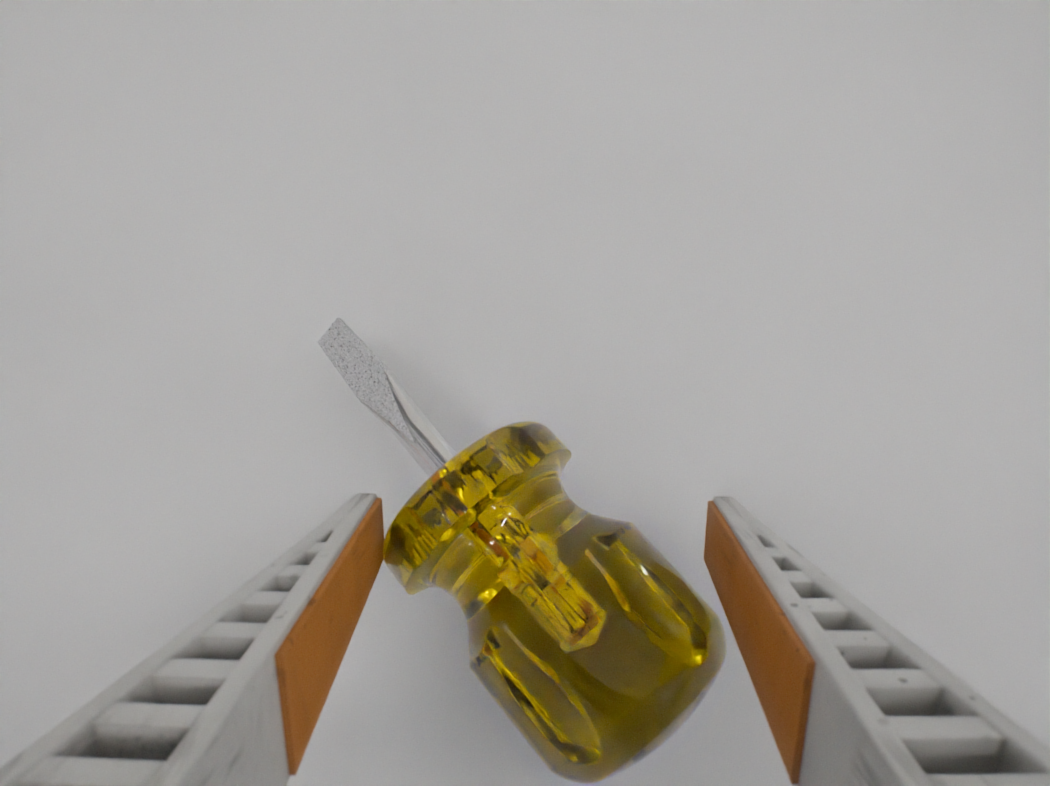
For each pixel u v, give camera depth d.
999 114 0.184
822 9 0.200
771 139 0.189
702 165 0.189
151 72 0.221
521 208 0.191
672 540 0.161
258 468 0.177
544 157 0.195
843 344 0.170
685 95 0.196
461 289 0.186
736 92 0.195
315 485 0.174
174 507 0.176
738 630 0.117
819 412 0.166
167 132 0.213
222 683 0.081
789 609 0.096
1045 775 0.065
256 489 0.175
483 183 0.195
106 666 0.166
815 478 0.161
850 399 0.166
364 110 0.207
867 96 0.190
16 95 0.225
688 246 0.182
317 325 0.187
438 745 0.153
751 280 0.178
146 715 0.074
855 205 0.181
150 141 0.213
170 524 0.175
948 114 0.186
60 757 0.068
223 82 0.216
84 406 0.188
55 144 0.217
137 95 0.219
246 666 0.083
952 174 0.180
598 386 0.174
